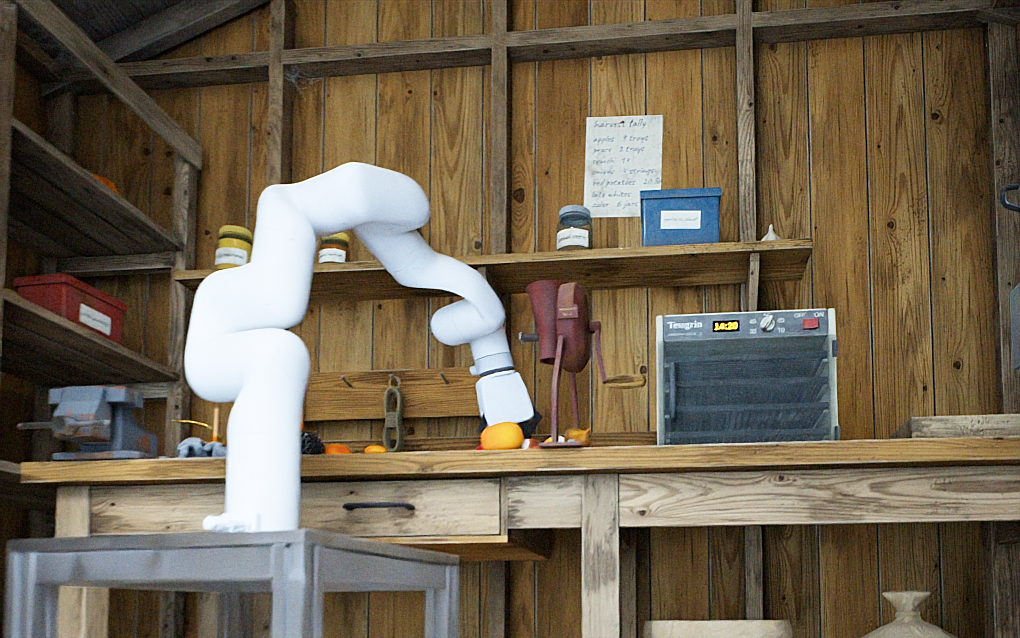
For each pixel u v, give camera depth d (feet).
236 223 6.996
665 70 6.695
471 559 5.935
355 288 6.350
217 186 7.039
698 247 5.765
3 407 6.634
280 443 3.708
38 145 5.172
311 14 7.061
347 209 4.009
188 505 4.841
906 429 4.603
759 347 5.148
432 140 6.863
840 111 6.520
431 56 6.749
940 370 6.297
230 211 7.010
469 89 6.861
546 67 6.804
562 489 4.614
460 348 6.710
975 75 6.428
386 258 4.608
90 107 7.220
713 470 4.515
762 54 6.619
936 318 6.328
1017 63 6.287
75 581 3.212
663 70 6.696
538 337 4.992
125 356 5.962
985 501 4.370
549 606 6.484
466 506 4.662
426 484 4.695
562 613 6.470
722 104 6.625
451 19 6.922
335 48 6.790
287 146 6.892
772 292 6.475
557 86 6.782
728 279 6.215
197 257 7.012
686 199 5.867
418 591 6.604
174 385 6.579
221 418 6.886
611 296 6.609
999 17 6.259
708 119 6.628
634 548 6.003
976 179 6.371
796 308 6.446
